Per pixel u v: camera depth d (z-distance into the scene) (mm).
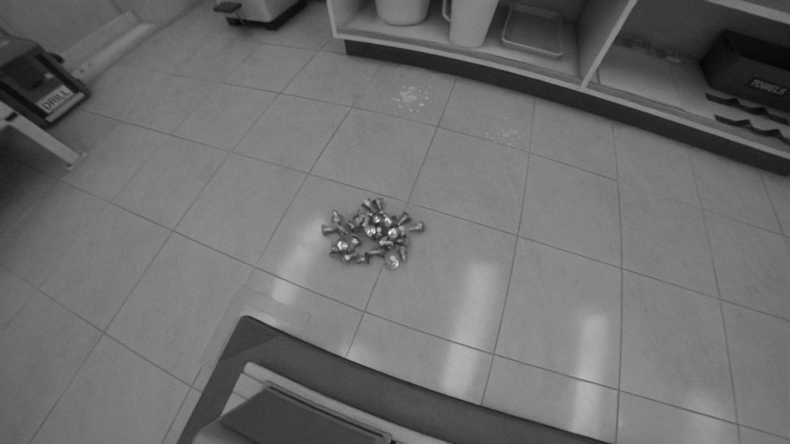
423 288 636
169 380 528
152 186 767
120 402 502
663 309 602
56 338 556
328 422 399
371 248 680
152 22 1200
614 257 667
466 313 609
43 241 677
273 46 1111
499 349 572
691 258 663
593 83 800
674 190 770
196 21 1261
